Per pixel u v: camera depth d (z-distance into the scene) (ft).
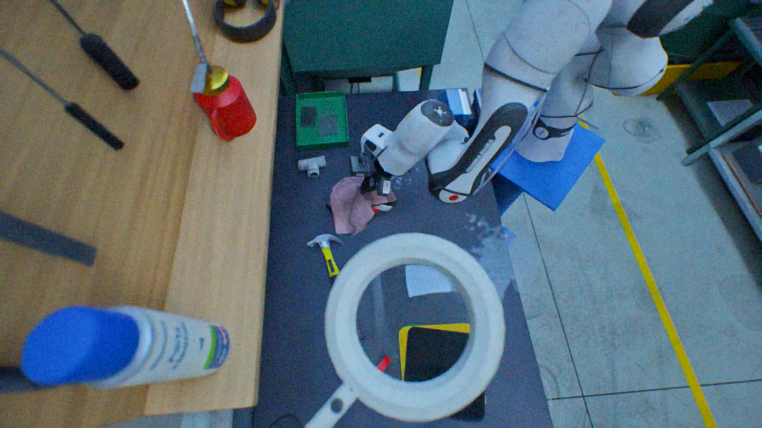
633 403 5.012
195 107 1.772
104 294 1.088
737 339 5.406
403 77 7.832
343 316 1.086
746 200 5.770
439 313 2.709
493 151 1.842
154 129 1.409
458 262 1.069
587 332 5.439
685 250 6.048
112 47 1.199
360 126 3.517
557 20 1.358
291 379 2.500
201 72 1.427
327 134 3.426
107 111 1.155
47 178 0.920
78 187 1.017
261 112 1.831
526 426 2.380
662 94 7.416
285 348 2.591
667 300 5.665
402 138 2.119
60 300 0.934
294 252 2.923
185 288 1.420
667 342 5.380
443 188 2.072
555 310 5.585
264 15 1.987
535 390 2.477
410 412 0.980
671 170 6.775
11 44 0.849
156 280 1.354
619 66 2.107
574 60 2.333
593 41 2.210
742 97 6.907
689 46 6.614
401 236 1.135
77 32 1.053
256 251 1.492
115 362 0.773
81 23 1.071
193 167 1.678
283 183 3.218
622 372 5.191
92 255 0.954
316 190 3.187
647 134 7.159
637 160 6.874
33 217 0.874
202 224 1.546
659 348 5.342
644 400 5.030
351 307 1.105
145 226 1.310
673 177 6.704
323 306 2.728
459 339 2.609
